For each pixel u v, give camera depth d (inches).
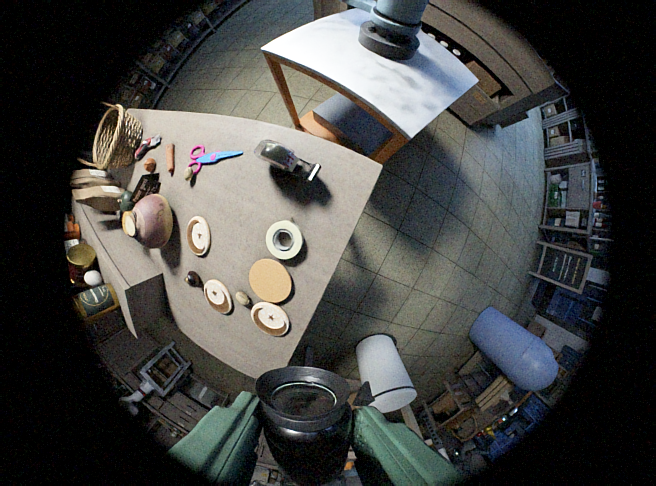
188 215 9.79
